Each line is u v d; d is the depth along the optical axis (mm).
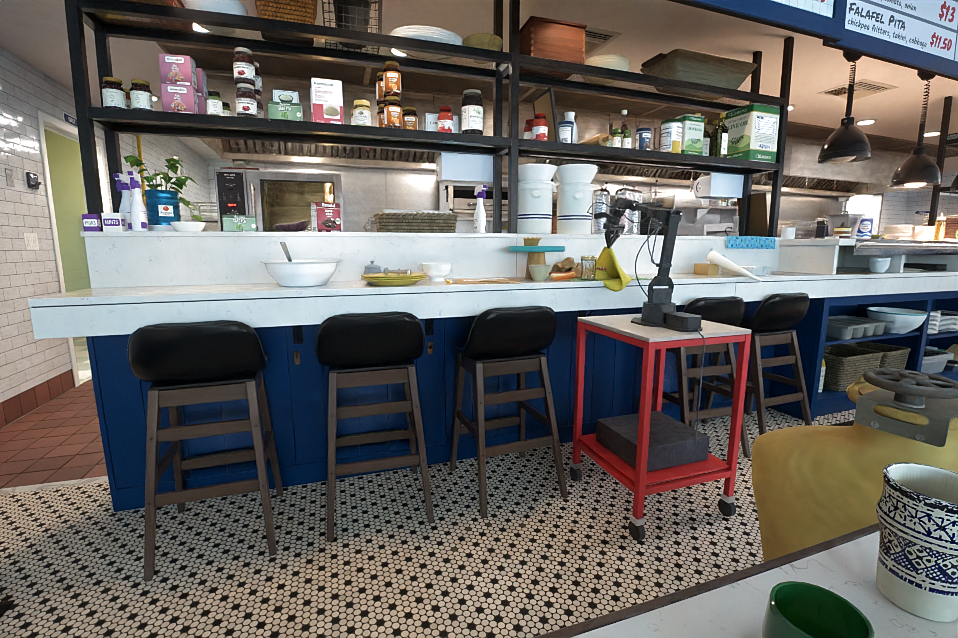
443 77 3304
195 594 1336
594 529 1667
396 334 1635
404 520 1725
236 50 1759
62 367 3200
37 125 3024
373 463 1672
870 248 2564
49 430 2539
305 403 1937
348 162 4515
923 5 2091
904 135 4847
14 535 1589
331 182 3672
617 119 4219
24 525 1649
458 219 5048
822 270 2584
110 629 1200
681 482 1623
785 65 2657
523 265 2261
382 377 1722
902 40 2076
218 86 3148
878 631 362
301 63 3025
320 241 1930
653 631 369
